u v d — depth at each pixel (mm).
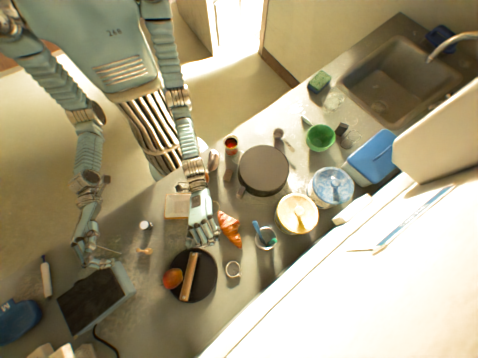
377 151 890
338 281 449
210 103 2148
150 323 778
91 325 725
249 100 2162
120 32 718
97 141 865
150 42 2371
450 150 519
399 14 1234
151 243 859
